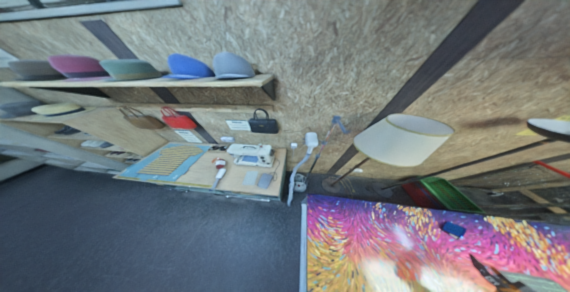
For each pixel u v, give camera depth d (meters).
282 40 0.495
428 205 1.284
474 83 0.554
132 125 1.099
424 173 1.430
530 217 1.284
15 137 0.955
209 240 1.180
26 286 0.959
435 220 0.790
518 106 0.622
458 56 0.474
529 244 0.680
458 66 0.505
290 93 0.703
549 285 0.557
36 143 1.035
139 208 1.458
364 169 1.522
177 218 1.354
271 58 0.557
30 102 0.883
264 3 0.414
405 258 0.644
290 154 1.387
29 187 1.748
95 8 0.462
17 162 1.864
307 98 0.720
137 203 1.511
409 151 0.543
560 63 0.462
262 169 1.028
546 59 0.457
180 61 0.463
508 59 0.469
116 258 1.086
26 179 1.874
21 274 1.015
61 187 1.735
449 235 0.723
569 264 0.613
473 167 1.190
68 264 1.060
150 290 0.928
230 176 0.973
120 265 1.048
